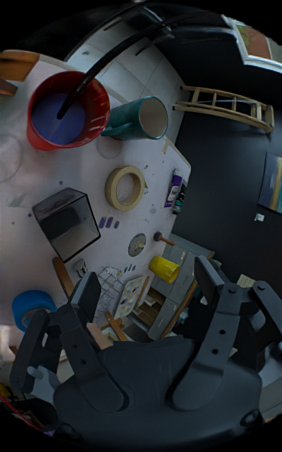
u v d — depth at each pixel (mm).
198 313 1423
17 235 168
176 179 454
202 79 1008
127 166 278
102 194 284
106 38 297
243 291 64
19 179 144
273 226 994
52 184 193
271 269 986
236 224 1232
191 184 1515
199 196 1464
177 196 536
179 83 1152
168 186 474
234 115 970
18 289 184
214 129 1296
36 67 54
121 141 262
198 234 1474
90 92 100
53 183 194
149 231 485
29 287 205
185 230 1564
